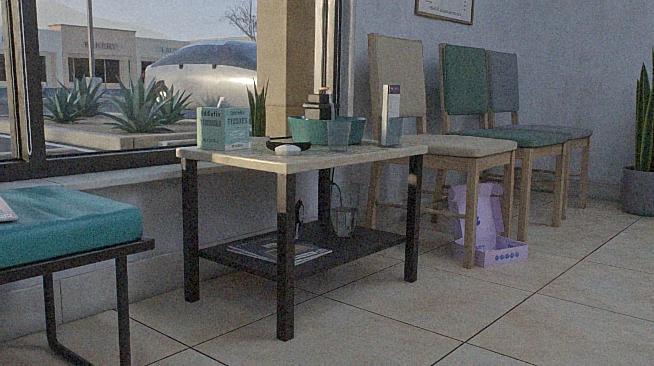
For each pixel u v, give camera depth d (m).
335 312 1.802
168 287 1.940
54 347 1.488
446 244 2.609
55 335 1.513
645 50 3.498
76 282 1.685
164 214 1.909
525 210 2.653
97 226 1.148
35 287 1.595
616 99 3.634
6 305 1.541
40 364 1.435
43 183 1.572
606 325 1.745
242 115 1.775
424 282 2.095
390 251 2.481
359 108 2.651
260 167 1.546
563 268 2.294
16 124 1.636
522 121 4.037
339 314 1.787
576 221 3.121
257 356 1.500
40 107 1.632
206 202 2.039
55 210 1.195
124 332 1.255
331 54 2.595
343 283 2.068
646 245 2.663
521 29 3.950
